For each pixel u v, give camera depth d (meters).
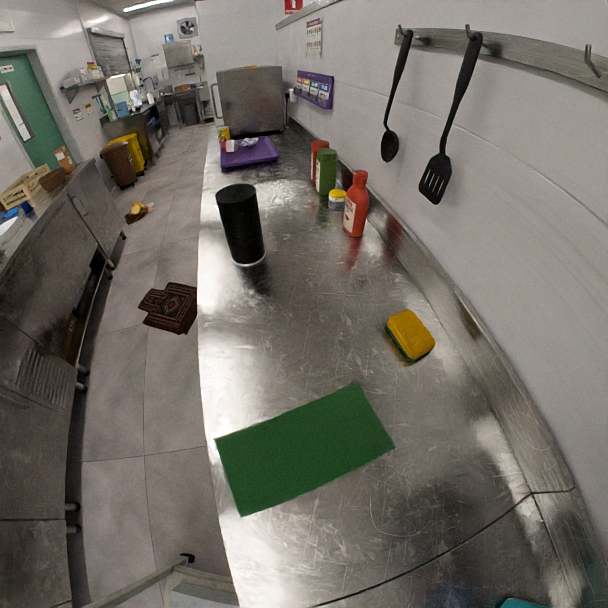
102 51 2.234
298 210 0.852
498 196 0.356
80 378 1.305
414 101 0.464
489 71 0.269
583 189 0.213
